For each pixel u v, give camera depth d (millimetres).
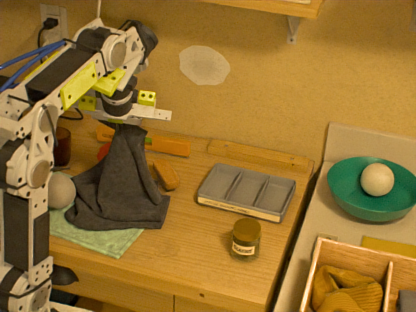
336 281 1261
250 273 1327
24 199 1101
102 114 1306
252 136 1686
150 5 1580
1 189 1065
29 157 1001
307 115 1610
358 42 1479
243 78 1609
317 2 1324
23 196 1021
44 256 1110
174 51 1625
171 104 1707
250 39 1551
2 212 1082
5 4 1697
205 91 1658
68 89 1034
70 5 1643
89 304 1997
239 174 1552
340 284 1259
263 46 1550
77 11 1646
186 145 1620
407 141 1548
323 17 1473
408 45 1450
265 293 1285
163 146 1638
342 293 1176
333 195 1451
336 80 1541
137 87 1711
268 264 1350
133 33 1149
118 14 1618
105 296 1443
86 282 1437
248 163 1636
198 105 1685
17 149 1005
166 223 1440
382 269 1250
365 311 1179
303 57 1536
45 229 1090
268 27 1523
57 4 1653
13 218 1077
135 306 1431
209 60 1608
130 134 1398
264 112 1640
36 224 1064
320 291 1218
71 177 1513
